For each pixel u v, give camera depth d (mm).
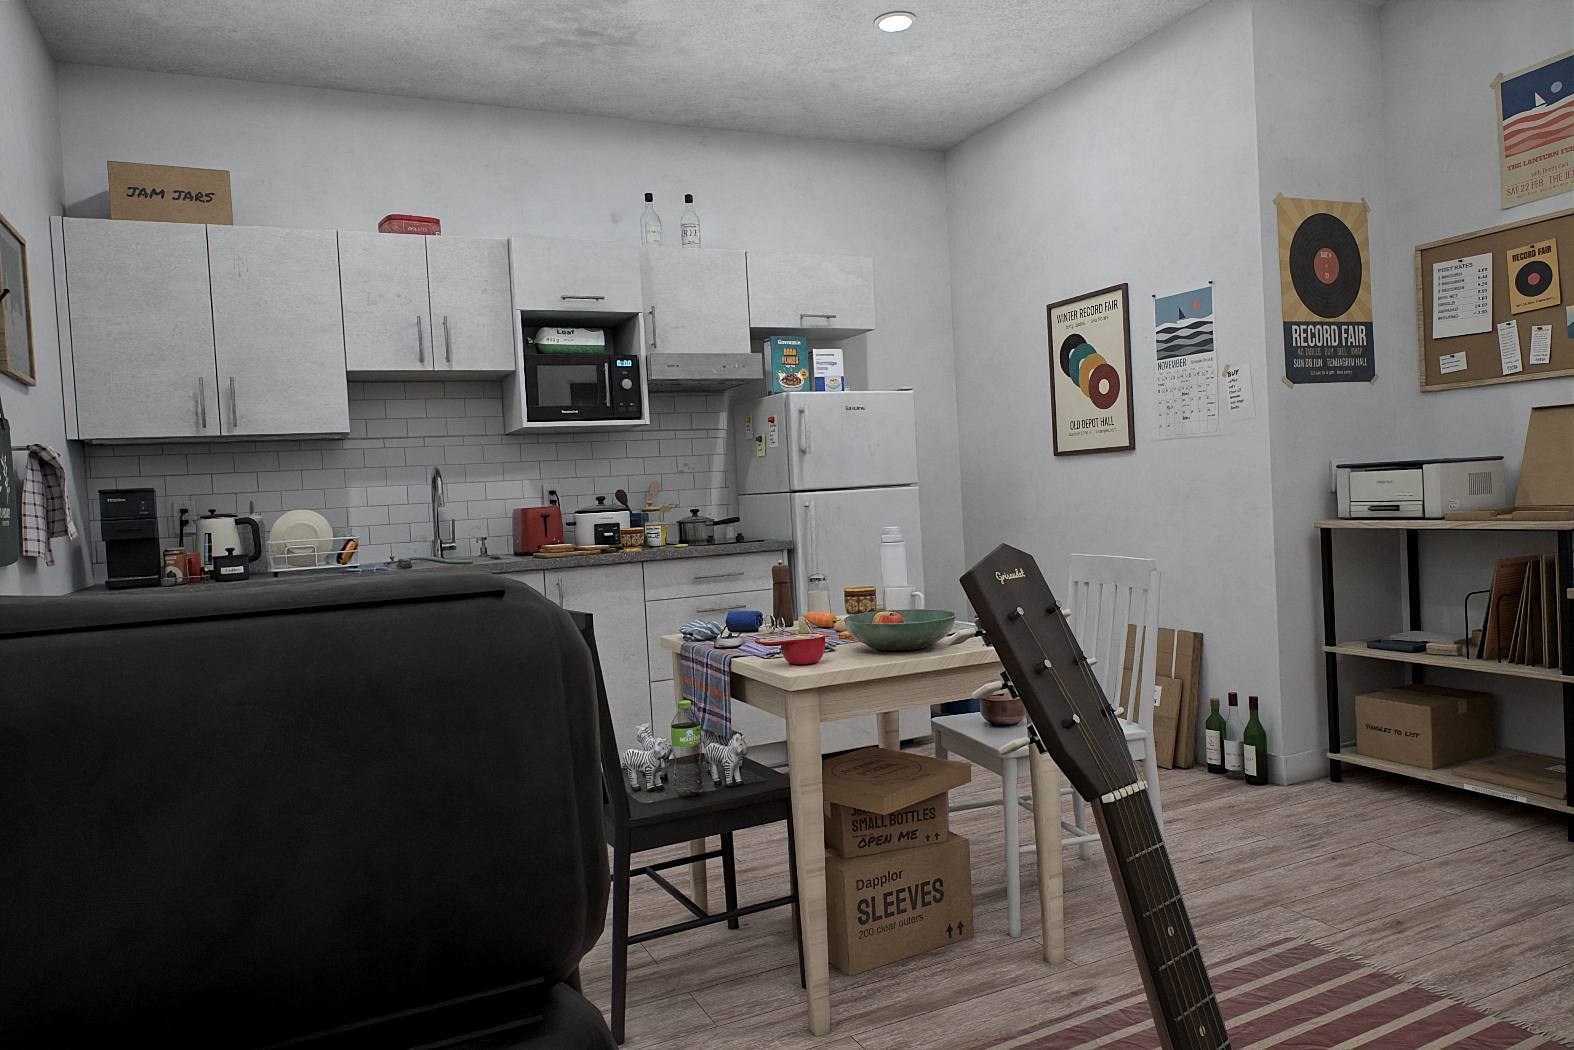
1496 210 3520
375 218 4132
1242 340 3690
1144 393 4126
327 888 502
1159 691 4006
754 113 4573
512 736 554
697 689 2522
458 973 529
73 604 517
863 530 4324
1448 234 3668
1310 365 3694
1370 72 3825
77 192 3718
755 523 4573
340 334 3774
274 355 3685
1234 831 3206
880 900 2434
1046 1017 2164
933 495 5225
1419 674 3816
